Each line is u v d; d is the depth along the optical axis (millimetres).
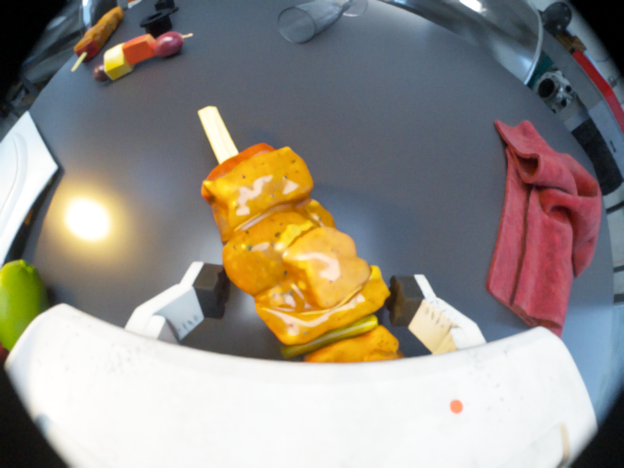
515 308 130
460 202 151
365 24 210
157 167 126
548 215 148
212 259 118
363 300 86
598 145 690
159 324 57
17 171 74
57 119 122
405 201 143
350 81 168
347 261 85
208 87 149
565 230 124
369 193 141
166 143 132
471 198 154
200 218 123
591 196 116
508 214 152
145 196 121
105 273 104
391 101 167
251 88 152
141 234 115
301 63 167
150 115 136
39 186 91
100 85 140
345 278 83
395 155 152
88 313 94
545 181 133
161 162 128
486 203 156
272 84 156
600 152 711
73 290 95
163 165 127
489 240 147
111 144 125
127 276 107
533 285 129
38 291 67
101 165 120
